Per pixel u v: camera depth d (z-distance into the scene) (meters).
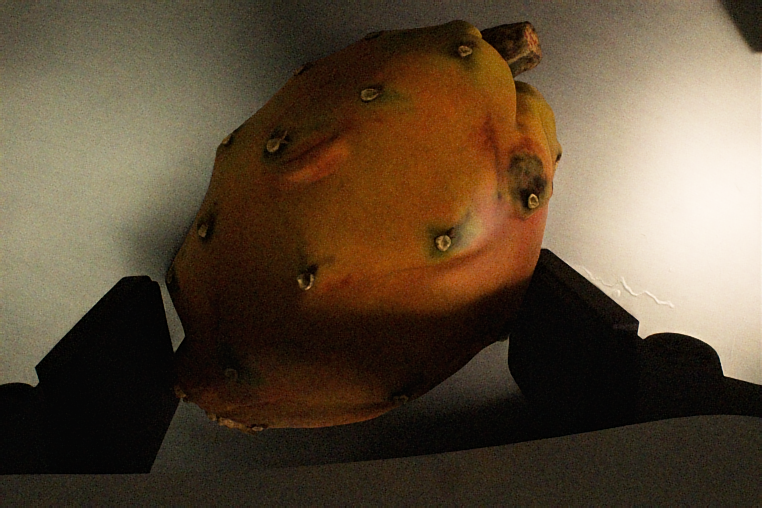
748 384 0.067
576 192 0.140
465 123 0.074
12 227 0.113
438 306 0.076
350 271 0.071
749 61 0.140
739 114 0.144
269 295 0.074
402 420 0.149
